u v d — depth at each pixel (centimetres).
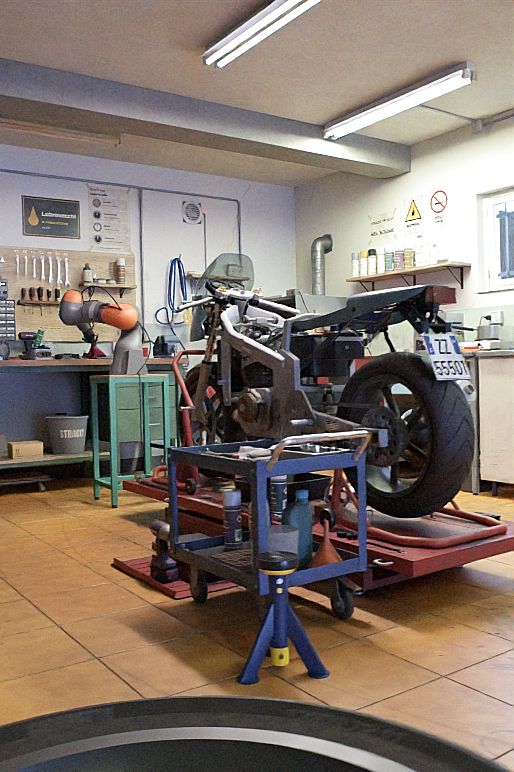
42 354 483.4
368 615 233.4
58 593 264.0
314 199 654.5
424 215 546.7
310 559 236.4
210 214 627.5
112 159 574.6
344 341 295.0
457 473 250.0
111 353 576.1
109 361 500.9
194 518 350.8
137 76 412.9
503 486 470.1
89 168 565.3
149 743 58.7
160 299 600.5
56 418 493.2
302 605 245.1
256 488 207.0
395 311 286.8
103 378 436.7
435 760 54.2
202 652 205.8
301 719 61.2
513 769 141.0
